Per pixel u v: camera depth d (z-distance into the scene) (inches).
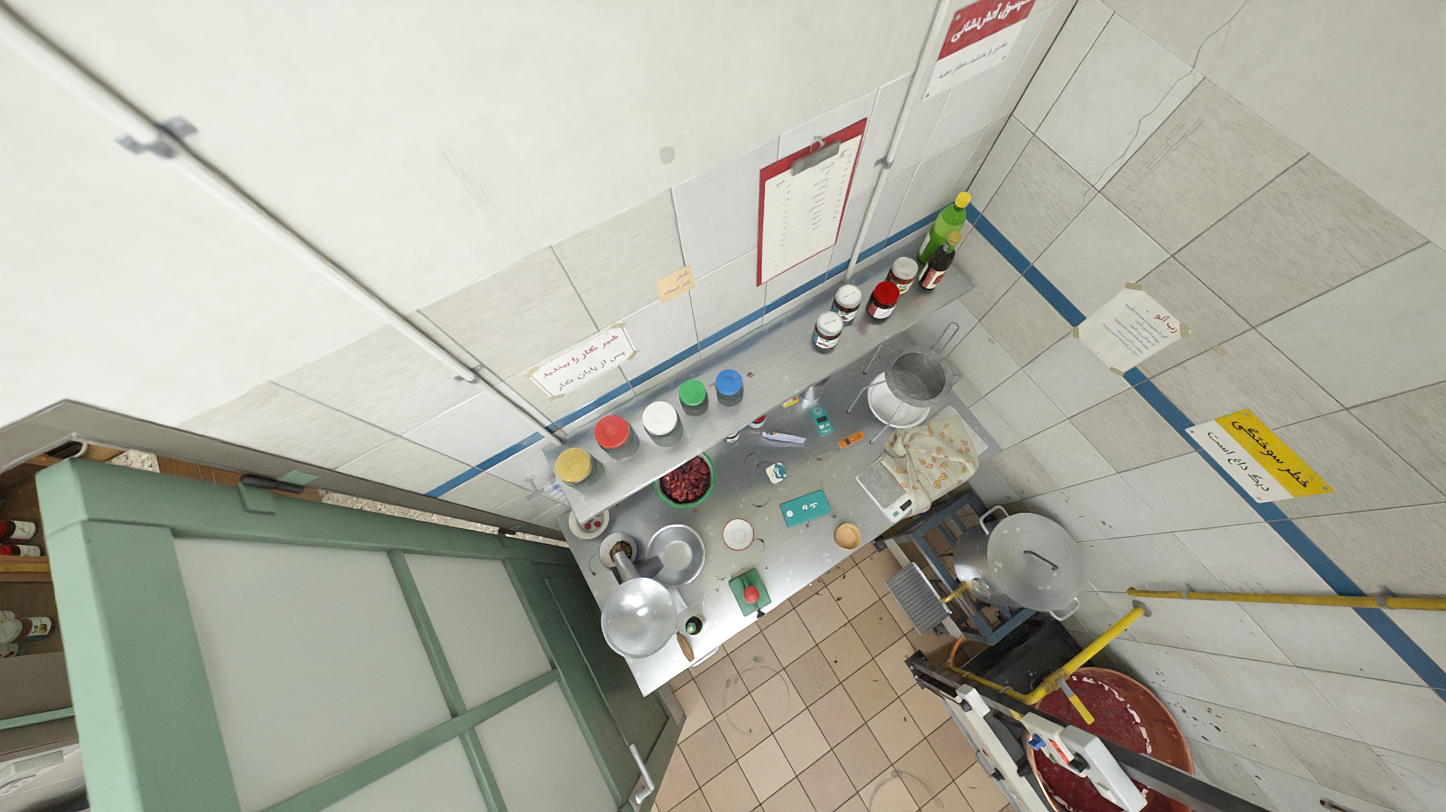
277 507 29.60
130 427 21.84
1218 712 60.09
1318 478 37.35
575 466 41.57
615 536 64.82
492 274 26.27
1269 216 32.01
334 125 17.02
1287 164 30.02
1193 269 37.41
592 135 22.74
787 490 68.28
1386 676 40.72
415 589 37.68
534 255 26.77
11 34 11.53
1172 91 32.96
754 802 84.38
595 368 40.11
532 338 32.54
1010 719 80.75
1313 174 29.29
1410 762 42.73
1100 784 42.83
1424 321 28.50
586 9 18.34
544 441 46.01
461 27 16.71
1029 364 57.18
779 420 71.84
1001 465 72.61
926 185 45.79
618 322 36.48
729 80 24.38
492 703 38.28
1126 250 40.96
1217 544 48.04
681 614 62.79
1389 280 28.85
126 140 14.48
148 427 22.32
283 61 14.99
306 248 19.30
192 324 19.88
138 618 19.77
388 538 37.91
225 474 81.74
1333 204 29.22
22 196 14.31
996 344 60.22
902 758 86.54
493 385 34.42
